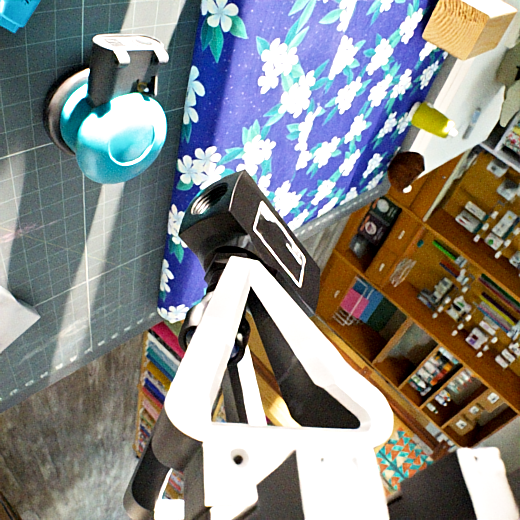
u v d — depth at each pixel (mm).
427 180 3519
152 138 404
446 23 729
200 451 90
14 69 352
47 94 390
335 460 55
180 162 554
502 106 1119
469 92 1130
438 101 1099
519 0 951
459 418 4284
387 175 1201
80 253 564
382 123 949
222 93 478
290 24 470
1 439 2502
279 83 528
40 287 551
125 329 770
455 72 1039
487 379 3855
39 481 3268
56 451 3135
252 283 147
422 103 984
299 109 599
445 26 732
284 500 55
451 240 3604
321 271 4756
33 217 472
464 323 4178
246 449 90
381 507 52
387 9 672
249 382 163
